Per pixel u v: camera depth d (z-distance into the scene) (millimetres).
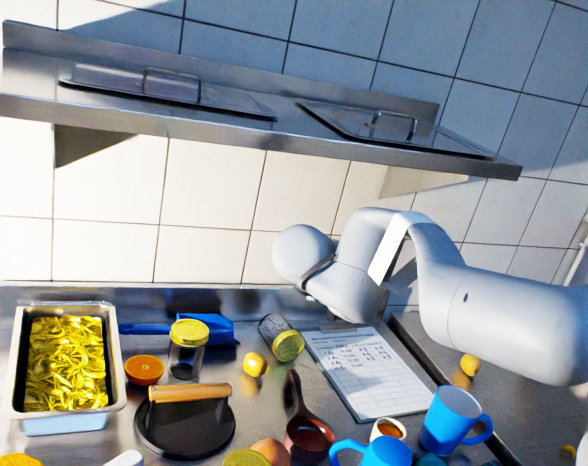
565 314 430
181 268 1191
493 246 1506
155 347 1116
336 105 1092
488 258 1522
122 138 1013
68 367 951
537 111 1330
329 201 1243
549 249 1596
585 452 395
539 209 1500
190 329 1027
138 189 1071
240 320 1277
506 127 1320
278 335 1146
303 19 1025
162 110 743
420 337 1358
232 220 1178
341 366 1197
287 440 932
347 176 1229
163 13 938
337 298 635
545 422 1158
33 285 1058
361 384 1156
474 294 492
